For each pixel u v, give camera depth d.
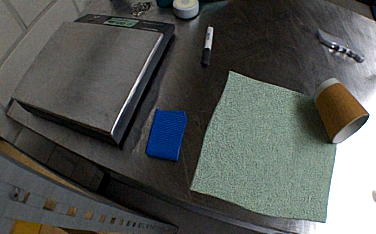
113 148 0.474
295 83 0.525
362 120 0.415
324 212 0.383
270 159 0.445
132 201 1.282
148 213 1.247
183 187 0.431
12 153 0.499
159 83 0.543
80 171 1.019
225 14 0.646
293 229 0.378
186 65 0.563
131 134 0.487
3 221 0.112
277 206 0.400
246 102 0.507
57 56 0.506
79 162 0.995
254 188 0.421
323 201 0.394
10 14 0.462
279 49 0.576
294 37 0.596
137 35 0.516
